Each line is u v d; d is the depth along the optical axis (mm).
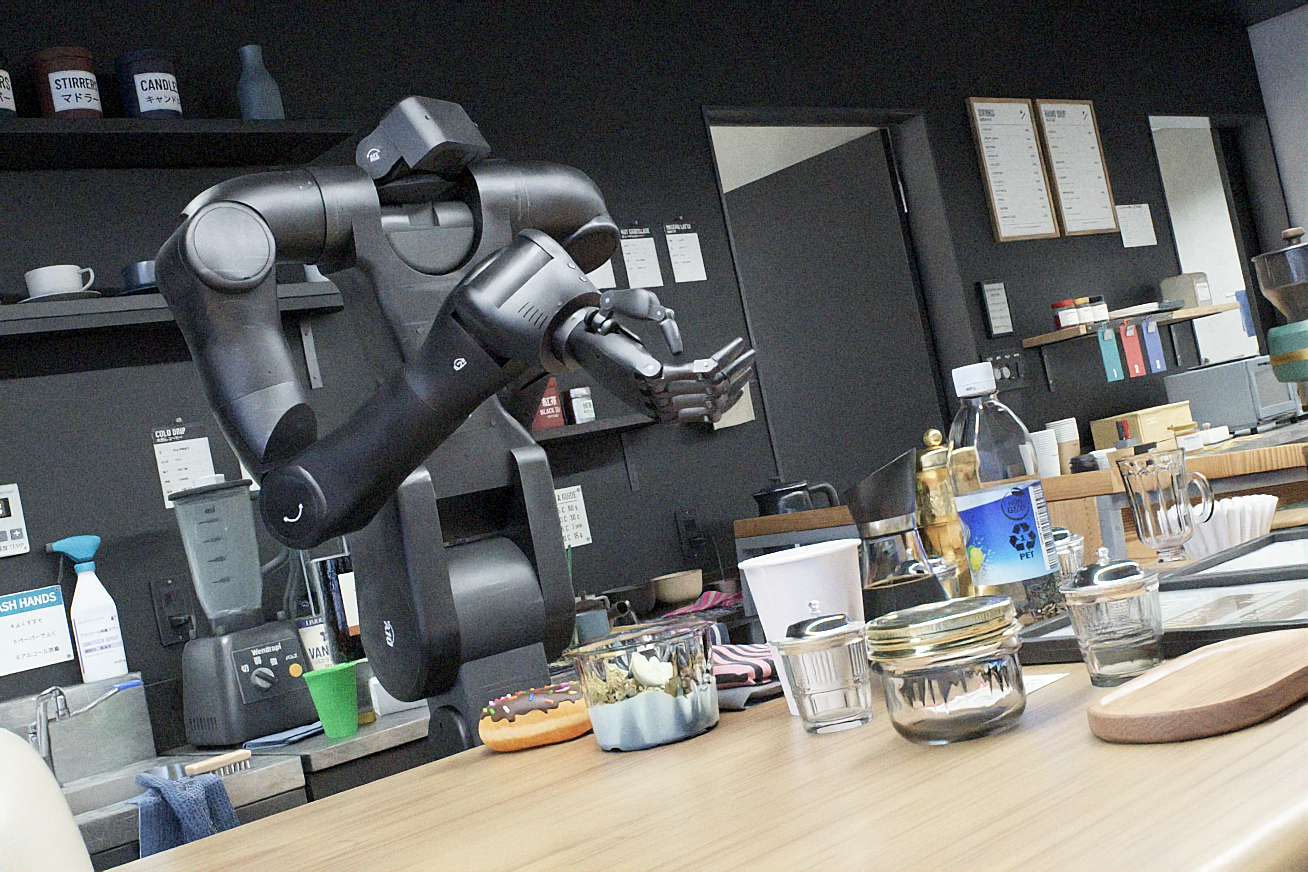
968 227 4548
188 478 2825
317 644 2695
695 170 3831
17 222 2697
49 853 425
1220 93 5728
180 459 2820
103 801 2415
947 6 4662
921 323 4532
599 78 3668
